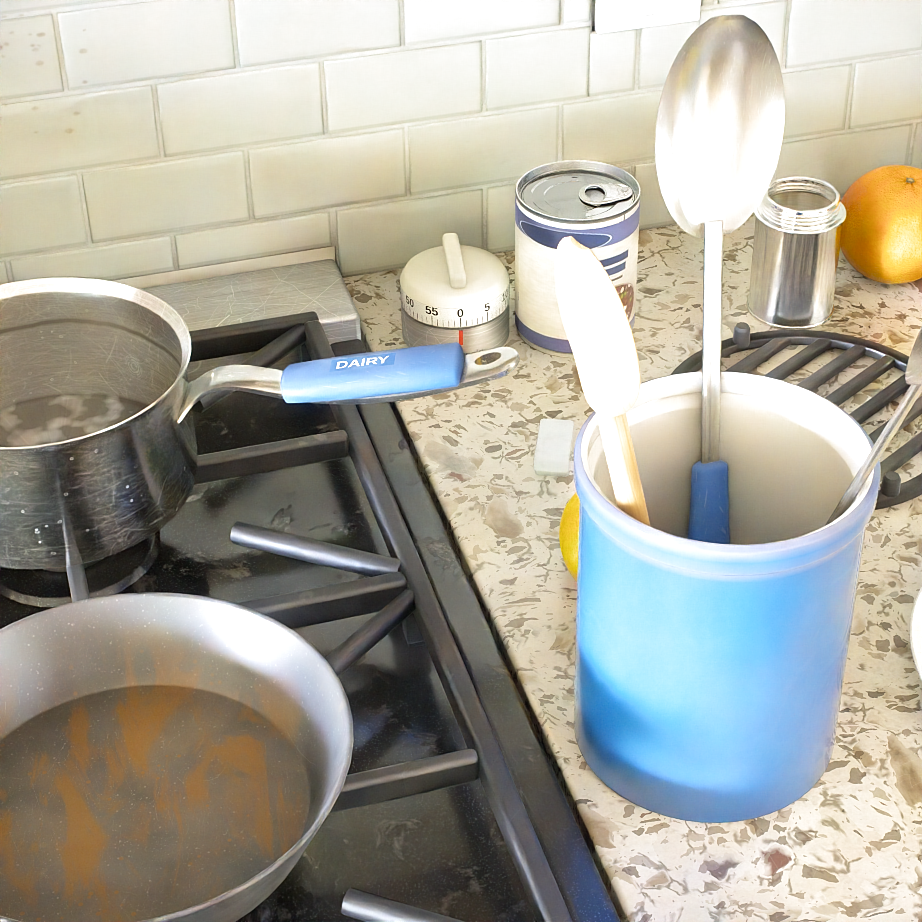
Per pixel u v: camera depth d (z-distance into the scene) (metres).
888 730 0.916
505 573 1.014
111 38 1.118
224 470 1.048
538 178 1.170
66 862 0.806
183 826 0.821
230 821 0.823
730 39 0.814
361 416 1.127
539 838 0.860
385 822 0.889
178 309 1.190
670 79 0.803
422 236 1.257
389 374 0.956
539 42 1.198
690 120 0.826
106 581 1.025
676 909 0.830
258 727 0.869
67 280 1.042
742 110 0.834
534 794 0.880
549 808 0.873
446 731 0.937
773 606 0.790
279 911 0.847
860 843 0.859
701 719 0.829
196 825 0.821
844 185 1.329
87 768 0.850
